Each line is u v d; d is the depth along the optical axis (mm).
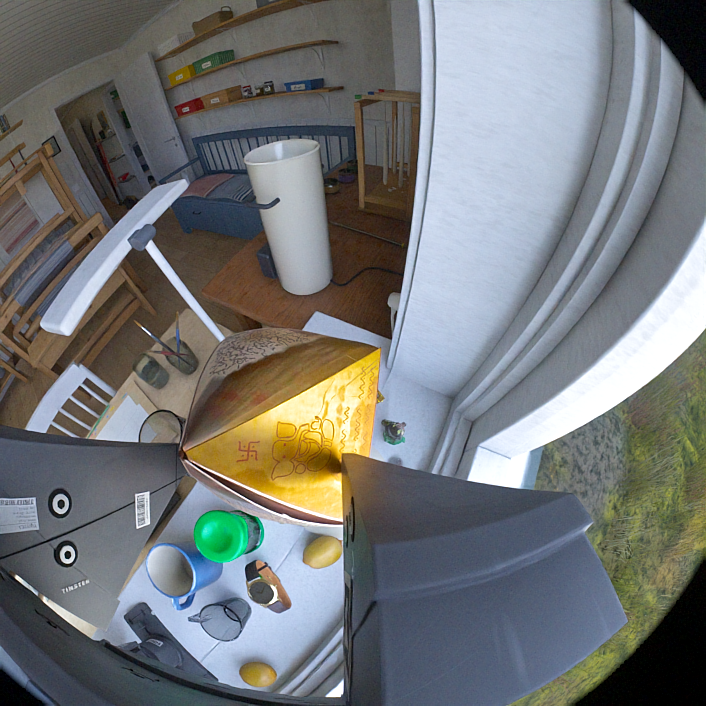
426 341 334
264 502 85
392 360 427
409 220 805
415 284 274
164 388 709
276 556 298
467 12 63
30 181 1483
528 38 54
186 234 2705
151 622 210
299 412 93
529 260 174
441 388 397
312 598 254
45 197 1729
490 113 113
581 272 120
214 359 106
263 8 841
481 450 266
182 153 2317
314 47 1152
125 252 296
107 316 1974
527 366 200
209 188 2140
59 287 1656
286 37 1138
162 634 198
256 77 1501
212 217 2236
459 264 223
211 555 235
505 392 244
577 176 101
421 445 368
